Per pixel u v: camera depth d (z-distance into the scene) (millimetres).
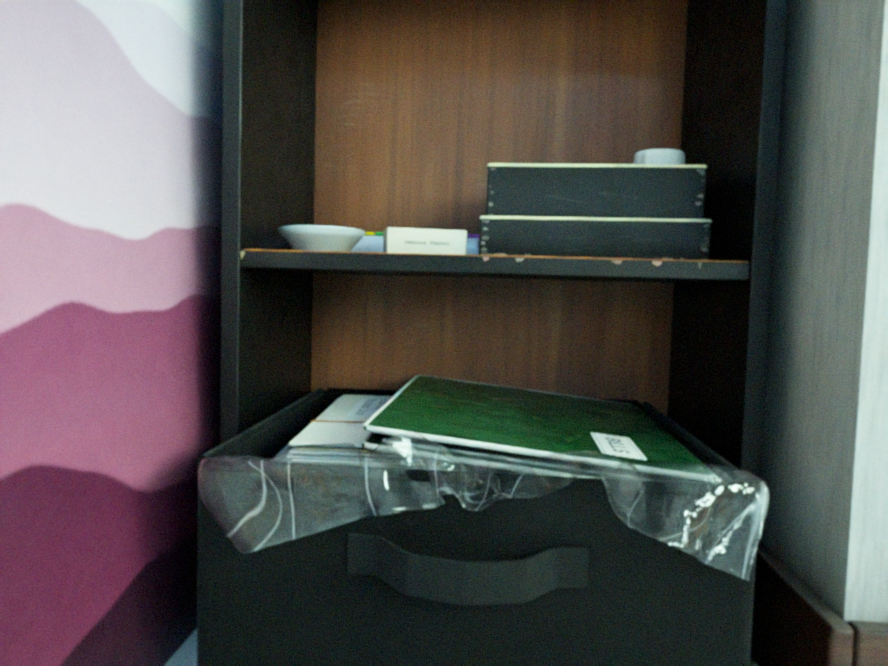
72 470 390
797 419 499
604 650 418
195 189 551
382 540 419
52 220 373
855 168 429
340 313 748
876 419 416
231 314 535
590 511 414
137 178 461
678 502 409
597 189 563
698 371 621
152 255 481
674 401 698
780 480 524
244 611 436
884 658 409
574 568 414
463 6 717
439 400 587
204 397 567
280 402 647
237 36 521
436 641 427
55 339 375
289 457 492
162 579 495
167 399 503
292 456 491
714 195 592
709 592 411
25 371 351
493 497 418
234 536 434
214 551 436
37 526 360
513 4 713
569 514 415
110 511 429
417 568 400
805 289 493
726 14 576
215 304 590
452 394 628
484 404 596
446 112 725
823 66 476
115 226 434
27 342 353
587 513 414
